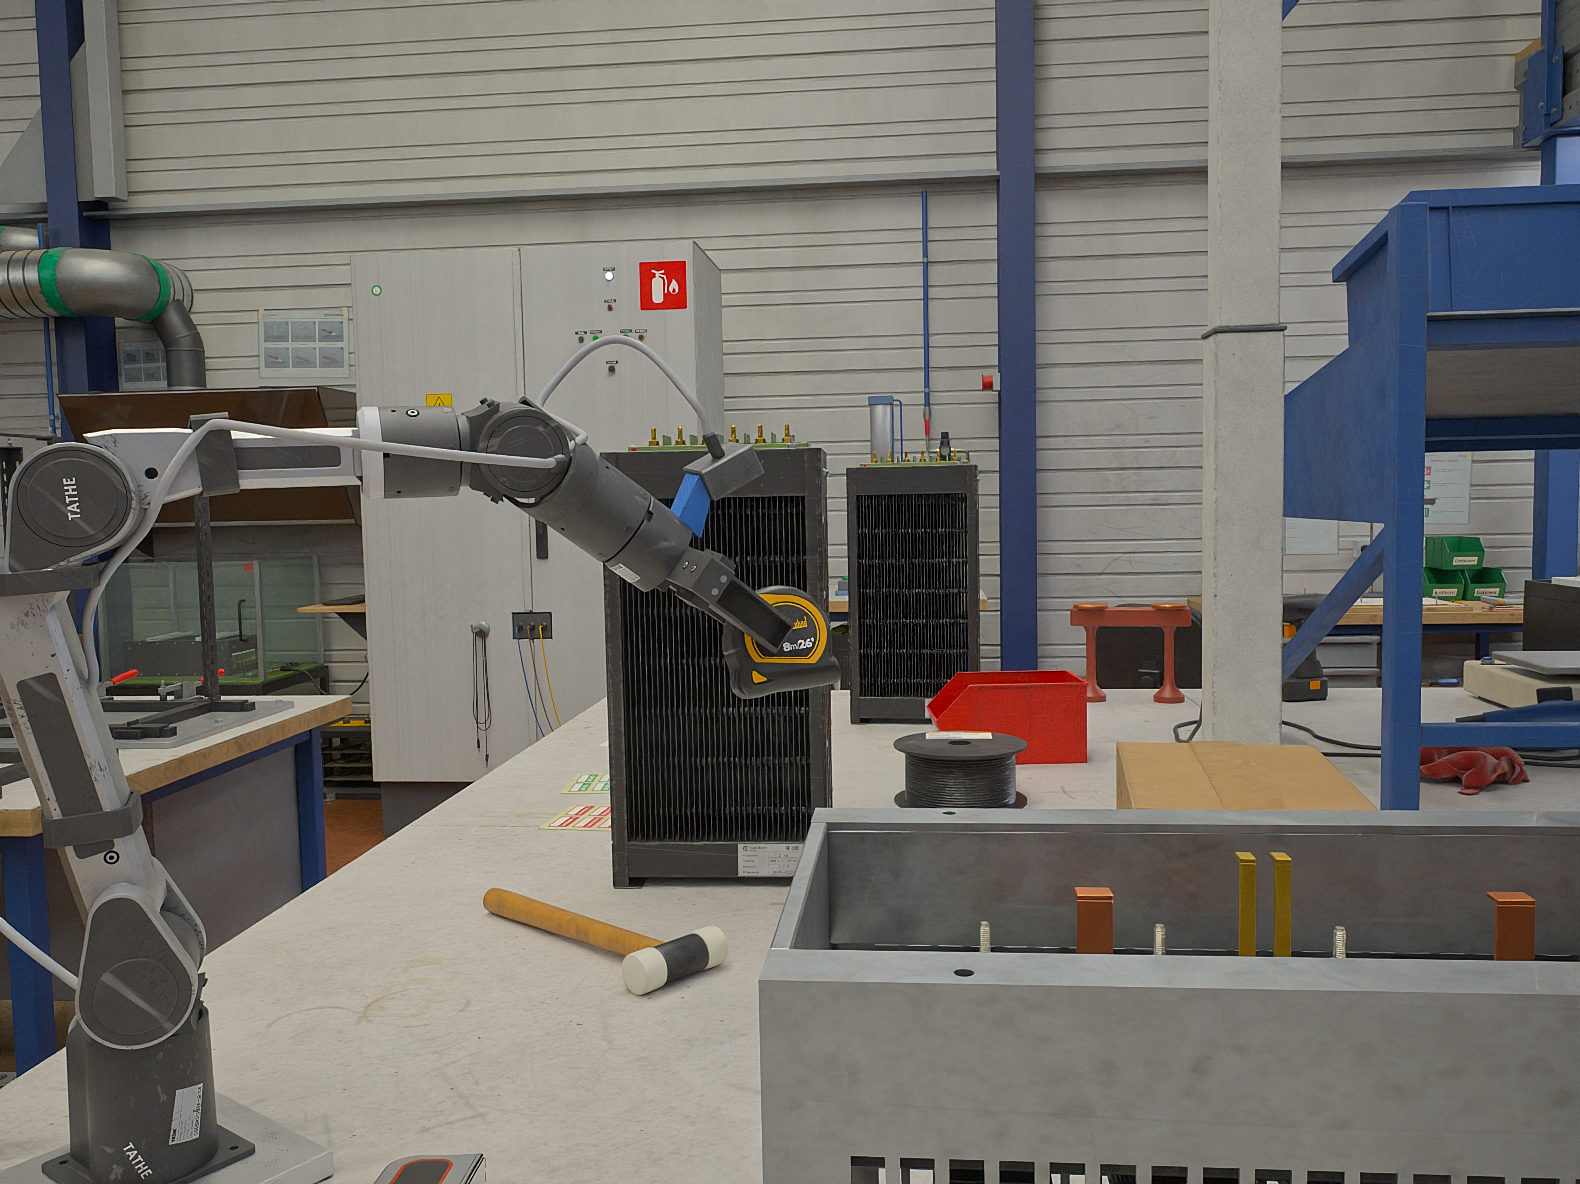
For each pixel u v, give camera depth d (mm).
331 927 1251
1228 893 443
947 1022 304
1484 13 5127
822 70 5400
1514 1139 292
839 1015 306
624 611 1351
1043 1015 301
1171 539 5407
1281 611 1660
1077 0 5278
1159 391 5361
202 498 2490
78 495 695
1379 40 5173
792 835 1370
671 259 4502
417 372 4623
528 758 2055
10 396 5882
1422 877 436
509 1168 792
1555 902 432
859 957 321
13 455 2543
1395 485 1467
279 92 5639
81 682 728
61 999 2247
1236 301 1641
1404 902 437
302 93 5629
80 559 733
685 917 1260
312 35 5606
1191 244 5304
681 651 1353
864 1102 307
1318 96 5212
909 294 5433
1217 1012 297
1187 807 1062
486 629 4654
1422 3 5147
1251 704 1672
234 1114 835
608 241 5551
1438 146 5181
